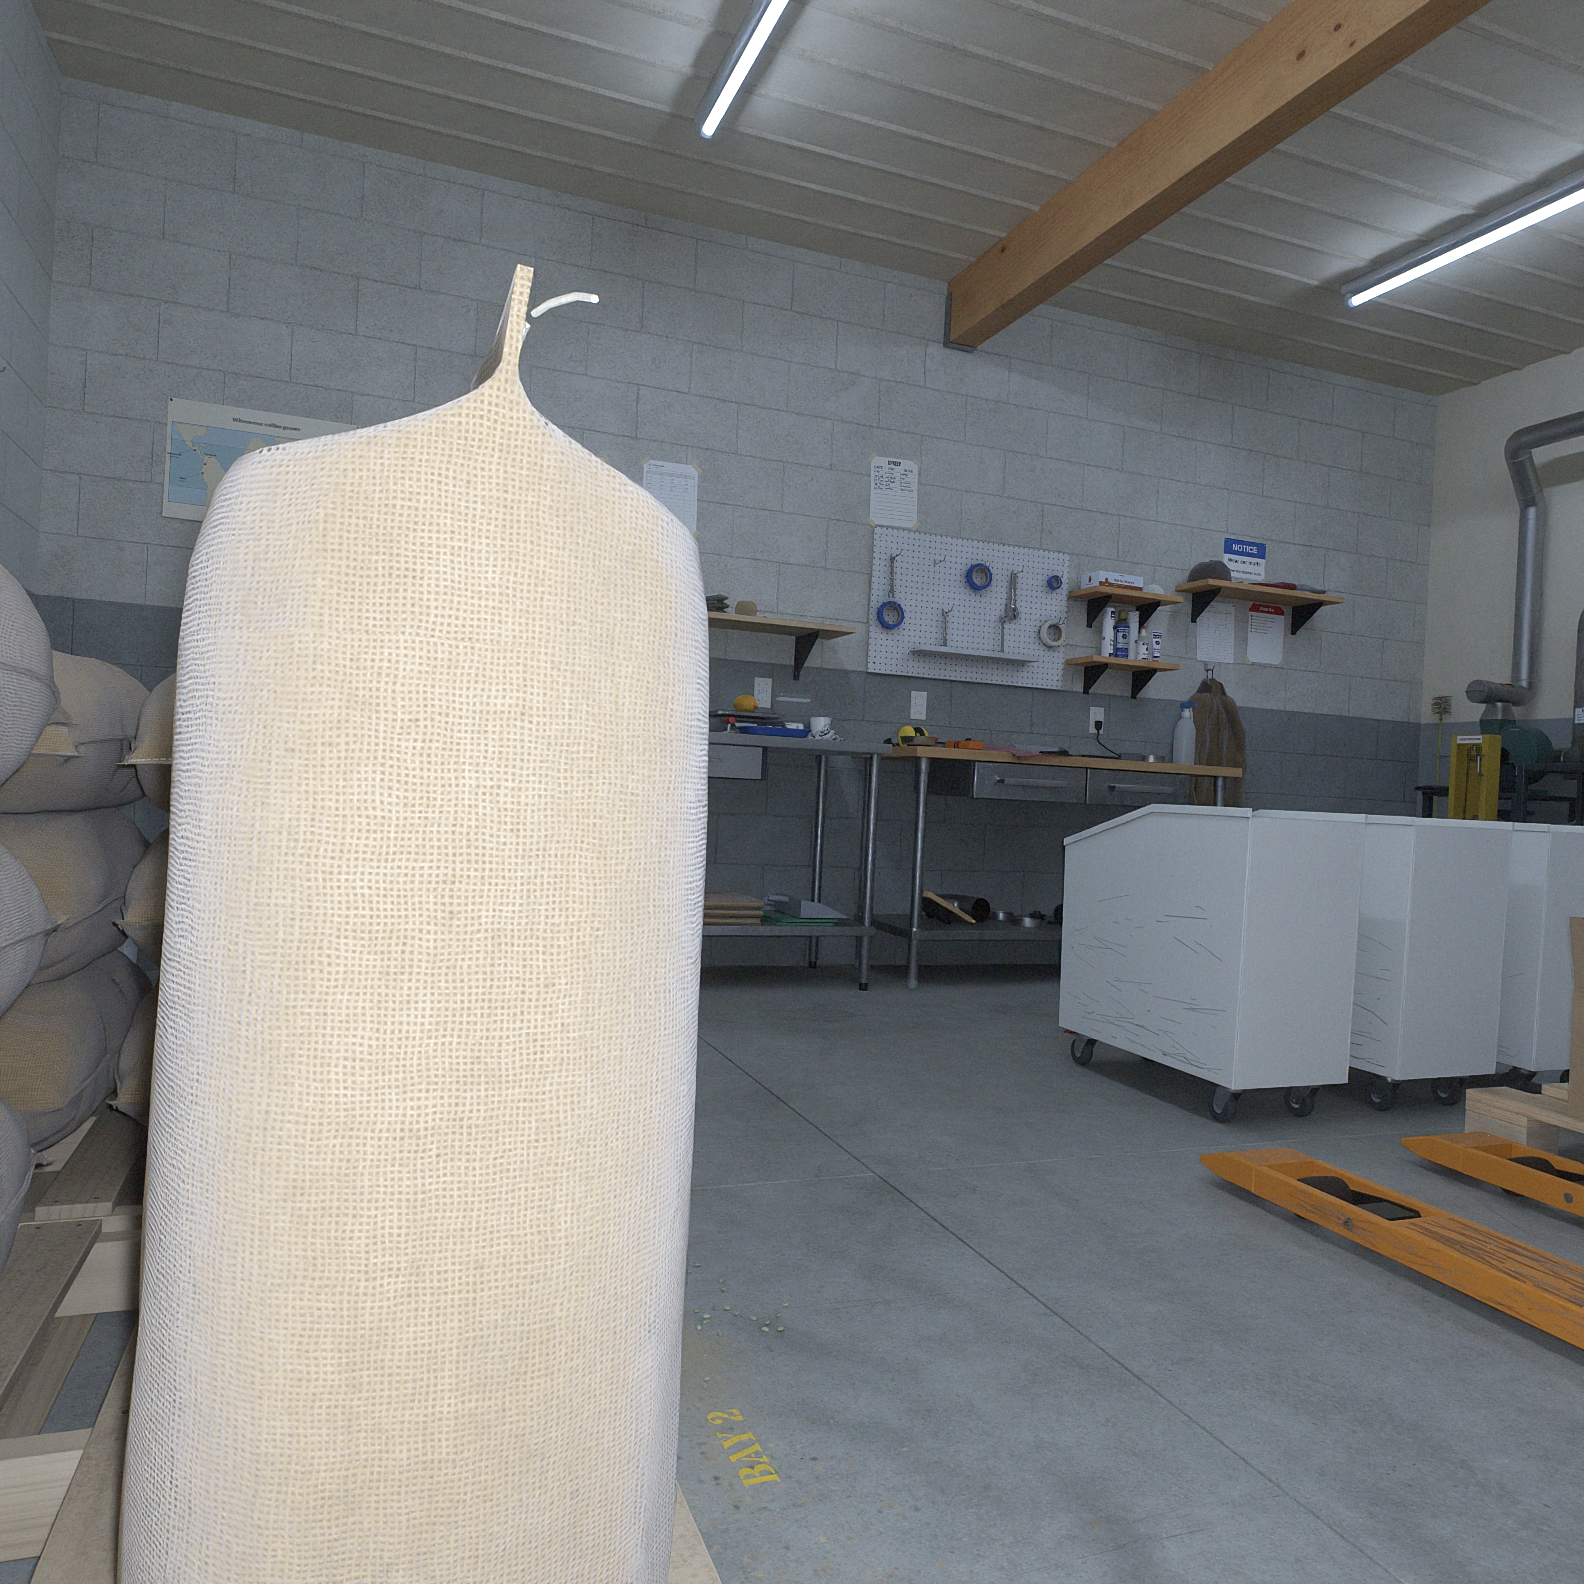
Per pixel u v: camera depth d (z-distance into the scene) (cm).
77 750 159.1
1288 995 260.6
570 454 62.6
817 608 469.0
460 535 59.7
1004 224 436.1
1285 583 529.1
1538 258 441.2
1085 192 395.0
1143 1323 160.0
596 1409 63.9
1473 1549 113.9
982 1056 321.0
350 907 58.1
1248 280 471.8
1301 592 531.3
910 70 346.4
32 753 154.7
